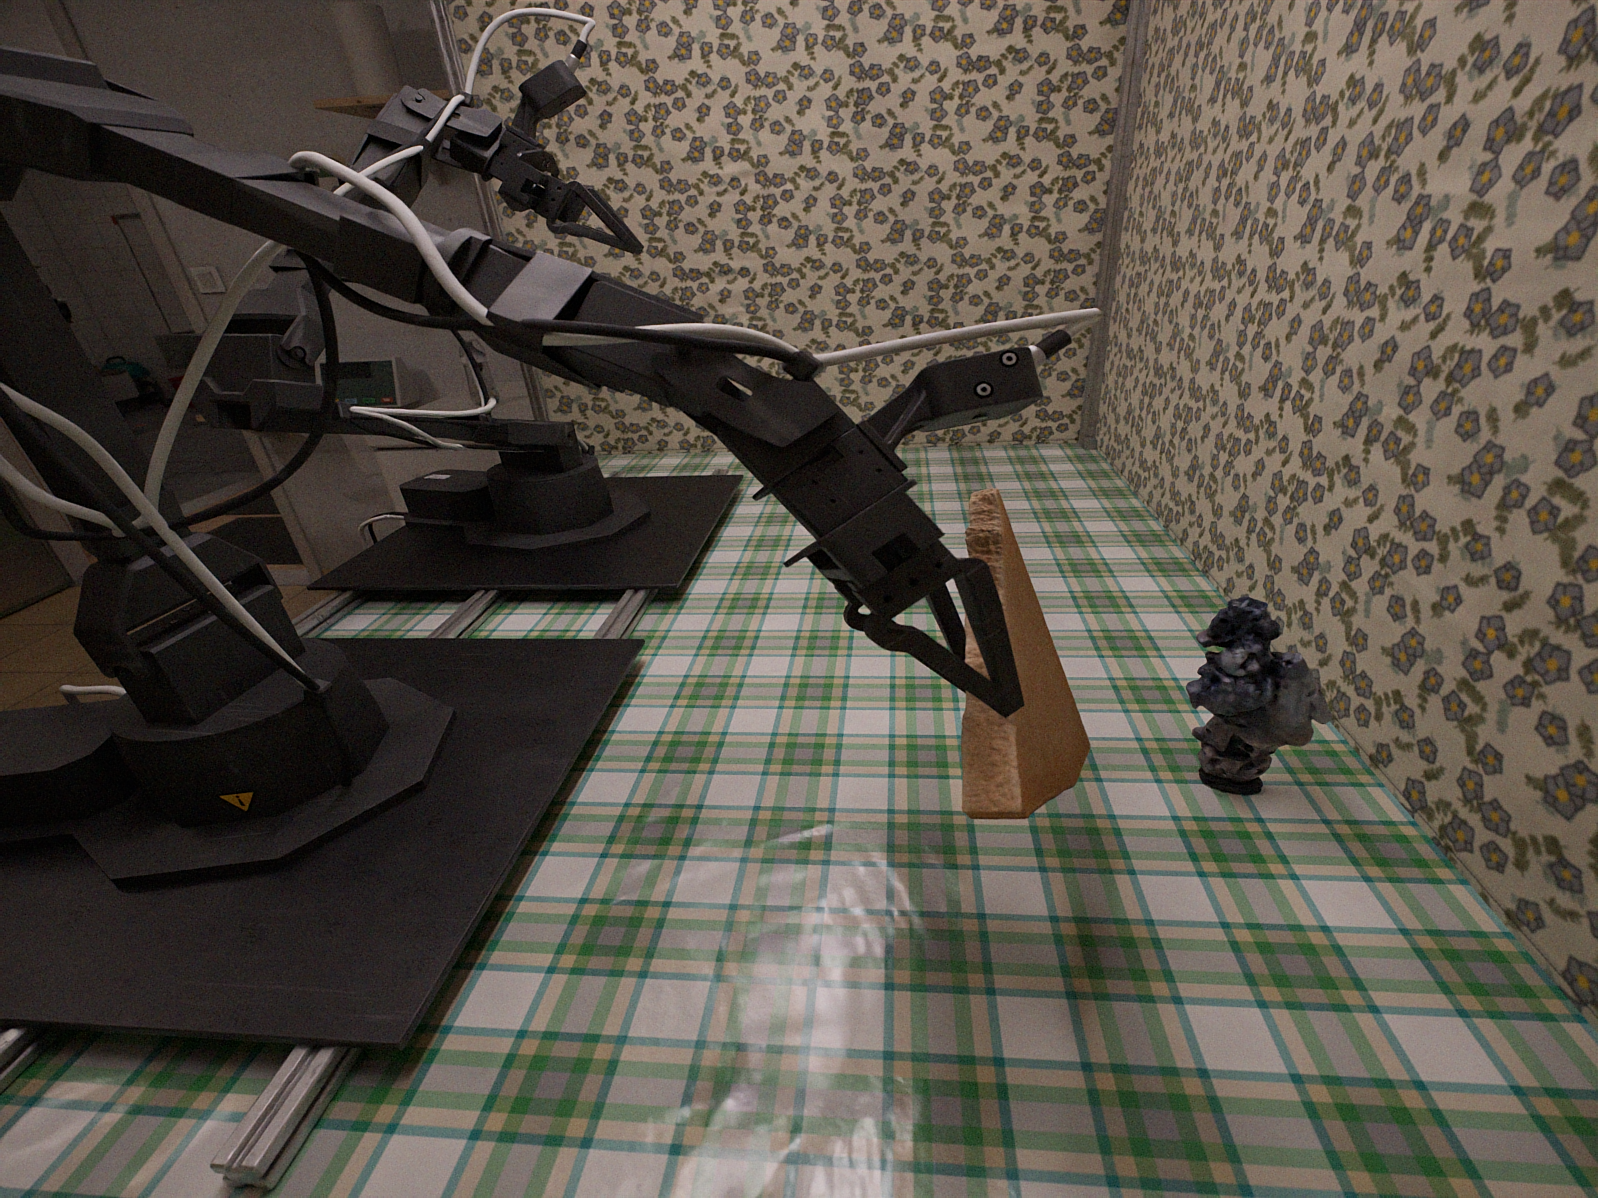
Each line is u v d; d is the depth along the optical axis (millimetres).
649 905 437
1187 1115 322
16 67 320
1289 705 446
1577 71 353
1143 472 983
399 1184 313
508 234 1161
